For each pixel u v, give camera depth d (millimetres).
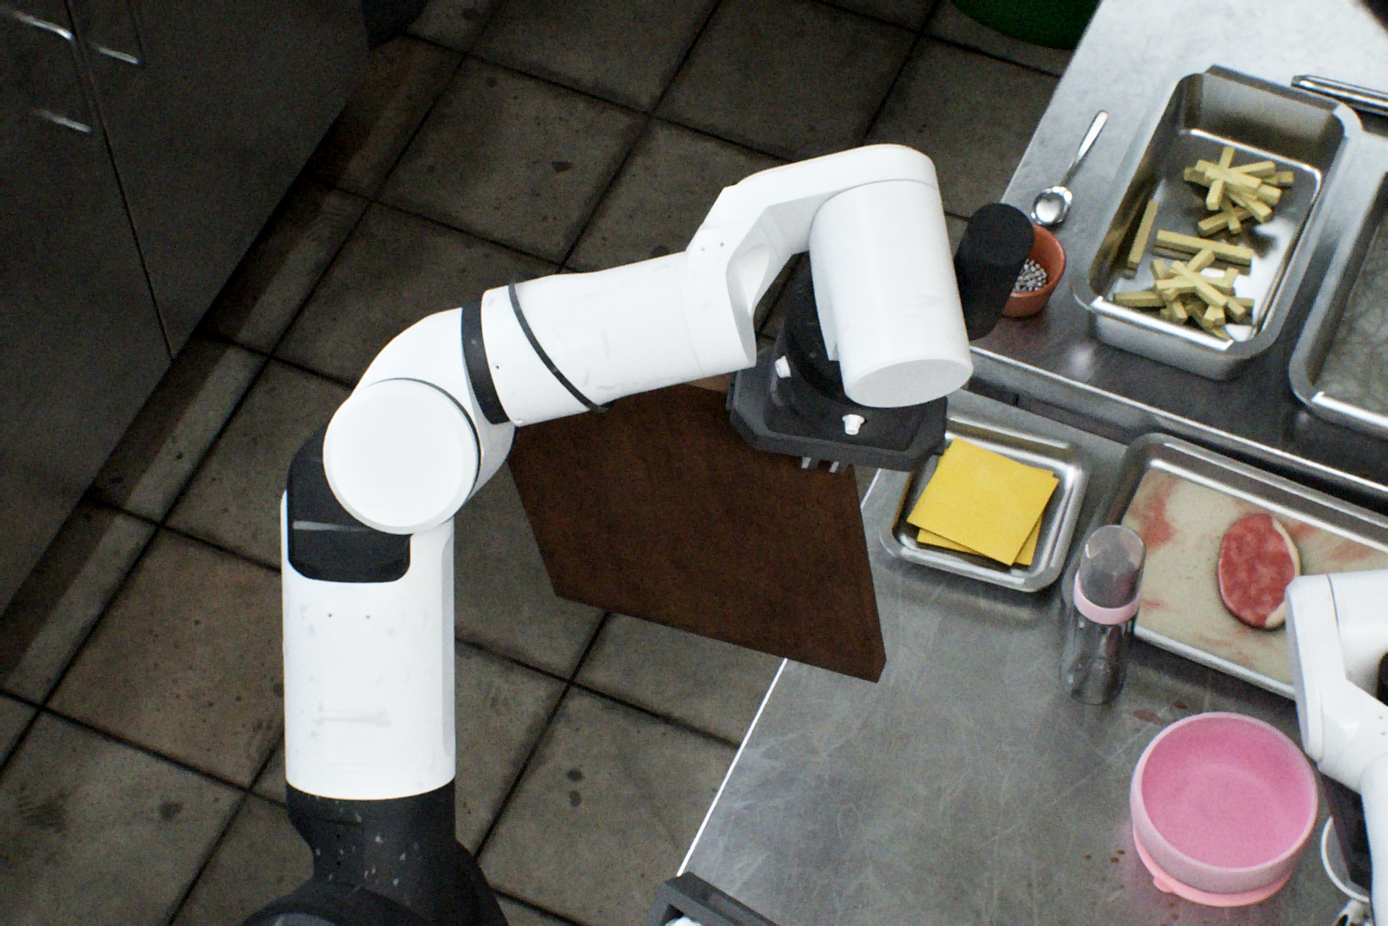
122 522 3201
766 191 1460
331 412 3277
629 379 1471
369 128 3508
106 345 3015
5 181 2710
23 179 2740
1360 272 2221
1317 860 1998
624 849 2967
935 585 2127
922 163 1463
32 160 2744
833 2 3605
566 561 1982
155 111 2941
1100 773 2038
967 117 3498
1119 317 2127
